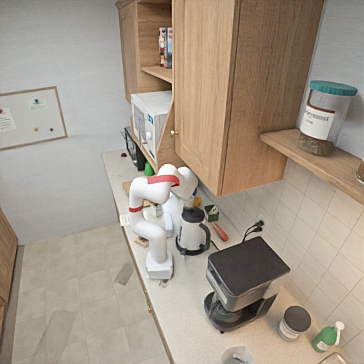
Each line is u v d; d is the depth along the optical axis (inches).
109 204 101.34
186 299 40.06
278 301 39.29
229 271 30.17
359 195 19.04
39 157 78.47
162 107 45.97
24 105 67.56
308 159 24.13
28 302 72.35
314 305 35.64
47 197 87.60
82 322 68.15
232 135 28.57
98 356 60.10
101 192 96.59
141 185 36.98
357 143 24.85
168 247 50.27
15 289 76.03
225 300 29.22
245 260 31.64
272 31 23.07
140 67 55.06
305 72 27.76
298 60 26.36
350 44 22.64
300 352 31.91
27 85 65.36
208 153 33.19
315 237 33.29
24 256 88.58
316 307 35.28
